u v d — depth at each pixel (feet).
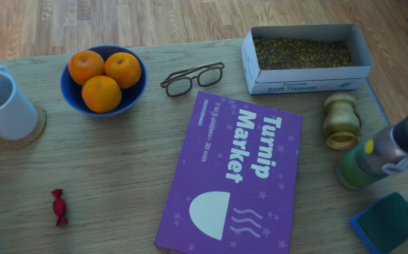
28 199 1.636
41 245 1.539
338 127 1.745
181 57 2.125
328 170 1.812
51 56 2.063
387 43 4.321
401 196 1.656
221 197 1.517
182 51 2.149
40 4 4.263
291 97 2.030
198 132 1.670
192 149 1.623
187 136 1.655
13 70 1.995
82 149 1.780
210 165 1.589
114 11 4.287
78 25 4.133
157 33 4.153
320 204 1.718
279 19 4.407
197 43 2.190
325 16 4.490
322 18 4.468
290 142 1.676
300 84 1.946
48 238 1.556
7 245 1.530
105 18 4.218
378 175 1.511
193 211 1.478
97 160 1.756
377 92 3.927
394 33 4.418
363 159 1.520
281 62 1.995
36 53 3.885
